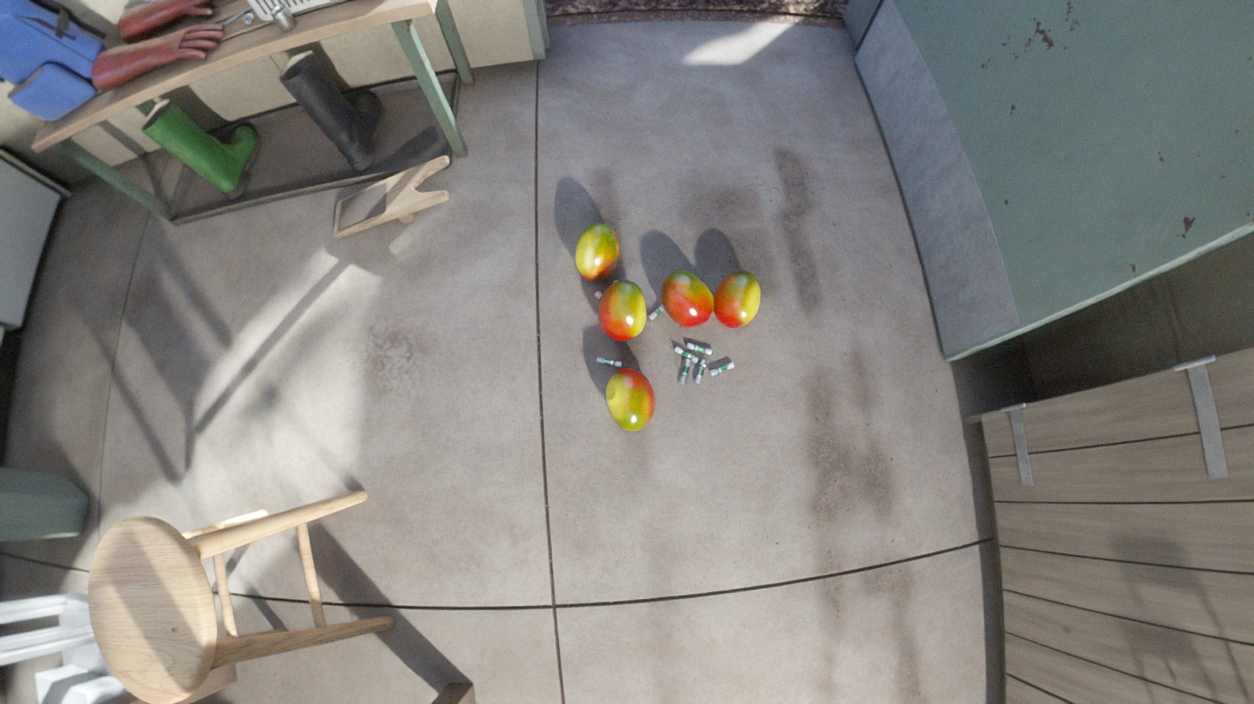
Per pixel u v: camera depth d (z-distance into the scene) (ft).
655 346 3.179
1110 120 1.515
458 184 3.496
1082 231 1.814
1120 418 1.695
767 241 3.378
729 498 2.939
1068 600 1.946
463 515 2.902
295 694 2.556
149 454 2.945
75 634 1.701
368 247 3.366
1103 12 1.367
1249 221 0.962
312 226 3.423
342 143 3.162
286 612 2.702
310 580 2.200
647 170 3.522
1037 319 2.197
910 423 3.053
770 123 3.661
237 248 3.388
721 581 2.812
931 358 3.169
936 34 2.638
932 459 2.990
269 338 3.188
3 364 2.959
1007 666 2.352
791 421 3.059
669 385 3.115
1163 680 1.267
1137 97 1.339
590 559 2.845
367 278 3.302
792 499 2.935
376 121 3.554
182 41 2.003
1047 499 2.179
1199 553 1.219
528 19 3.381
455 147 3.420
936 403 3.088
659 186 3.486
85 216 3.556
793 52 3.899
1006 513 2.522
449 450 3.002
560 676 2.675
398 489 2.935
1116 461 1.714
